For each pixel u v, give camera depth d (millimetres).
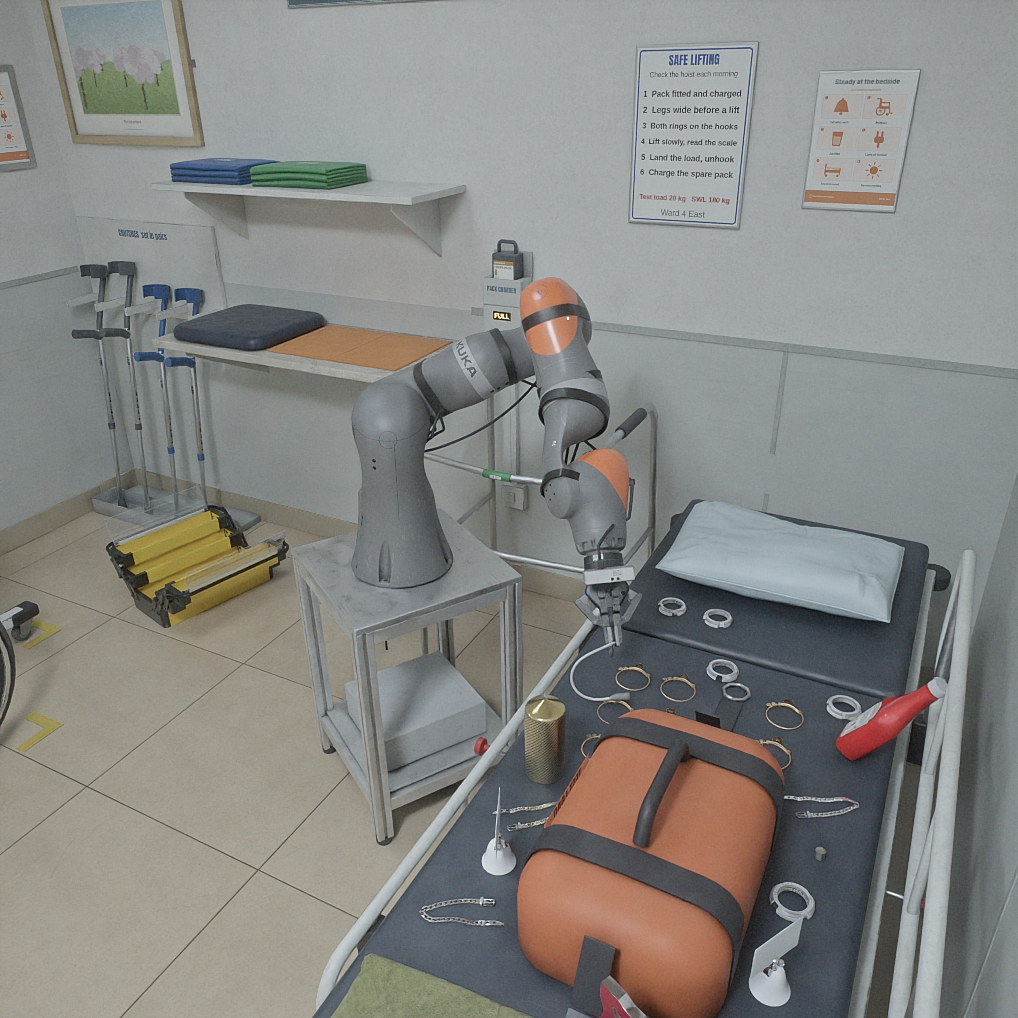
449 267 2739
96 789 2307
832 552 1867
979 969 1221
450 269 2740
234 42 2763
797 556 1848
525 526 3029
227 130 2919
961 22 1887
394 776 2124
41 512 3558
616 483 1629
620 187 2382
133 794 2289
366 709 1919
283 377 3273
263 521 3664
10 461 3402
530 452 2889
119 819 2213
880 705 1423
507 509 3035
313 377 3202
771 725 1536
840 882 1240
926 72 1953
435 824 1432
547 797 1394
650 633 1811
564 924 1061
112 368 3721
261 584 3214
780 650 1730
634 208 2380
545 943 1083
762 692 1616
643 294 2479
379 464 1831
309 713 2564
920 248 2105
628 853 1104
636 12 2181
